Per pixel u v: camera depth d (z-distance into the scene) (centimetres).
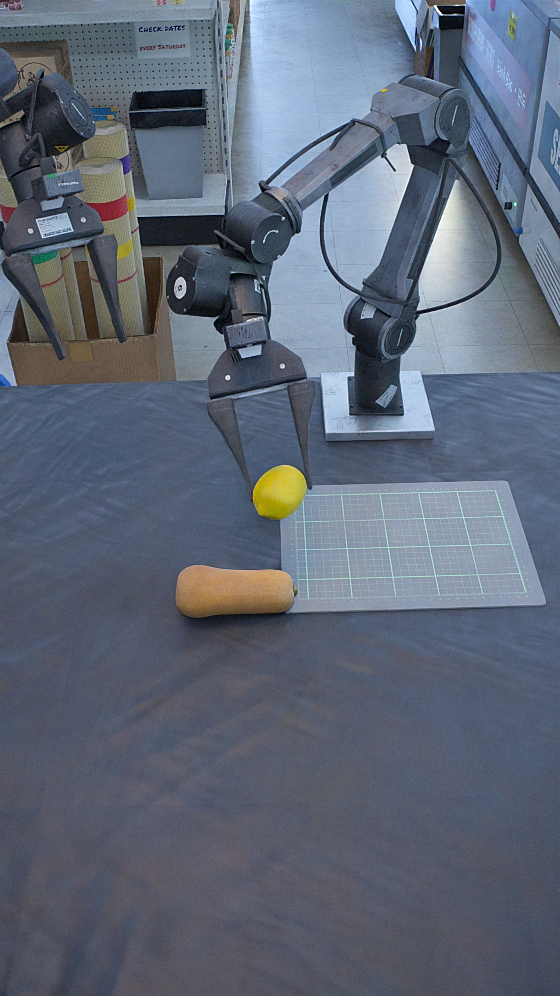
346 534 111.1
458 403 132.2
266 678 95.0
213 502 116.5
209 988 71.4
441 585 104.3
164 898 77.2
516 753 87.5
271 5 683.5
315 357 297.5
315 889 77.6
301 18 649.7
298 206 100.1
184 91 344.9
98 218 101.1
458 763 86.8
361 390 126.7
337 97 505.7
